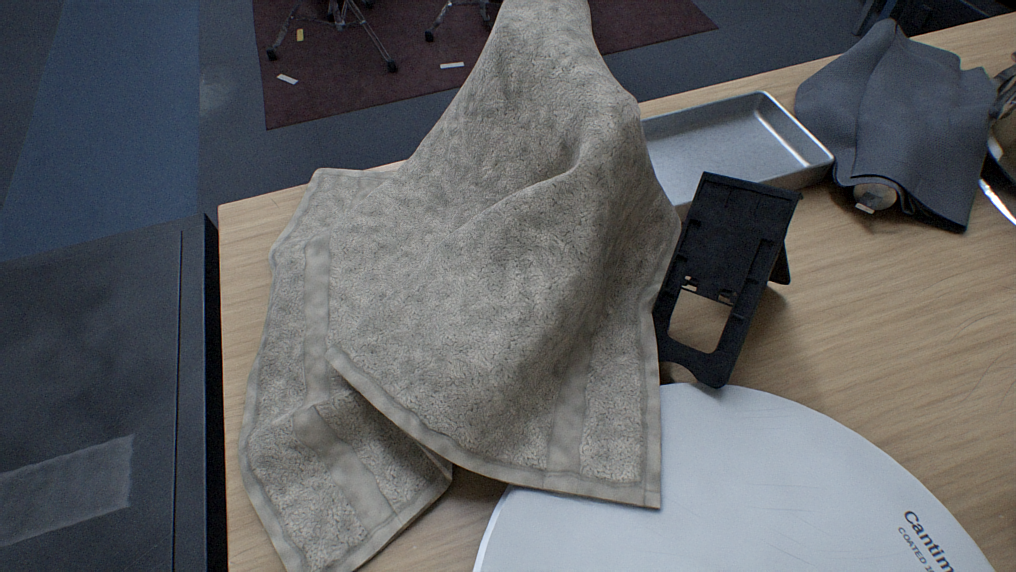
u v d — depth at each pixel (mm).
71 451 330
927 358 350
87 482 319
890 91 454
